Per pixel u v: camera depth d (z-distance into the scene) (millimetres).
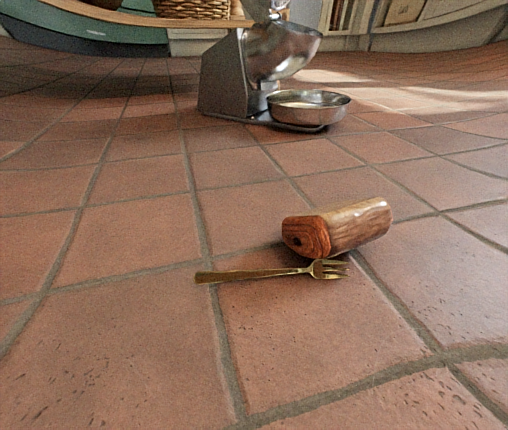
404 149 547
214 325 228
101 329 225
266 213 364
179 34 2212
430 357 206
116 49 2183
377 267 282
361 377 193
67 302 248
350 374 195
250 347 213
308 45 561
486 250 302
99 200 394
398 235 324
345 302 247
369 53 2398
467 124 669
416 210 367
